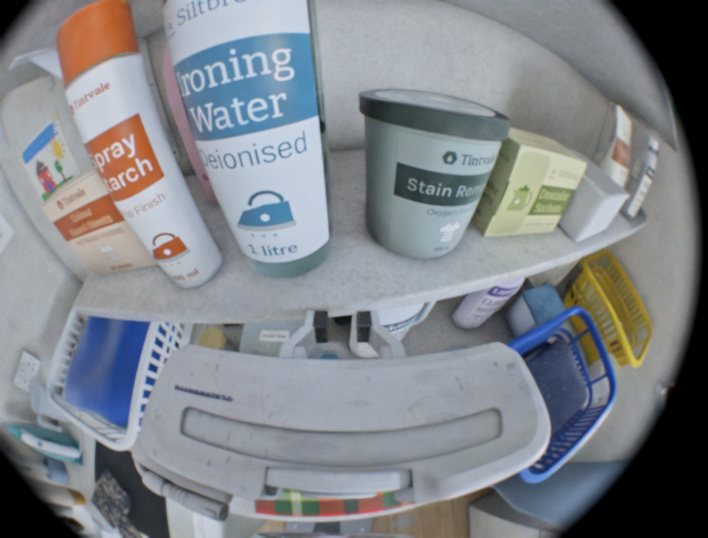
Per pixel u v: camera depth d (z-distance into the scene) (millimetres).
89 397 234
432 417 65
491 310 412
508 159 138
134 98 80
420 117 98
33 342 272
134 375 353
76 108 57
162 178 118
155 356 423
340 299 161
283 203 125
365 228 215
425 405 71
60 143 235
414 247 170
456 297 564
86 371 289
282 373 94
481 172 115
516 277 163
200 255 167
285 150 105
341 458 57
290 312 159
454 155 107
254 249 153
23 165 210
